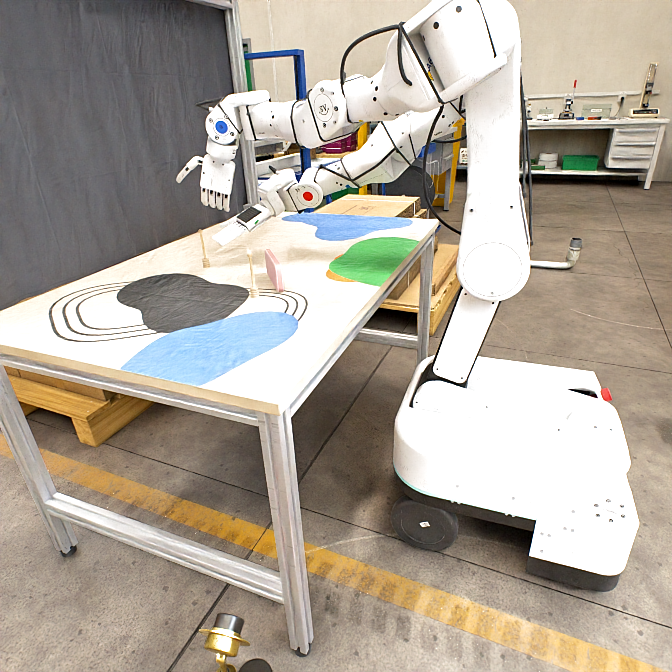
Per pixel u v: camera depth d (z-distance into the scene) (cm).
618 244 381.1
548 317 263.2
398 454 122.8
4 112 106.2
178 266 136.7
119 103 134.4
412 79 79.0
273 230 170.9
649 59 579.1
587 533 107.5
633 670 102.3
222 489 154.8
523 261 100.2
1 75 104.3
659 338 236.6
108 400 182.6
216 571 104.5
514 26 79.6
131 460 169.1
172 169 158.0
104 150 132.1
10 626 116.1
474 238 101.6
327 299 110.0
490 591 119.7
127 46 134.1
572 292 294.4
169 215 159.5
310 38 727.1
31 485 121.8
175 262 140.3
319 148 416.4
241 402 75.7
